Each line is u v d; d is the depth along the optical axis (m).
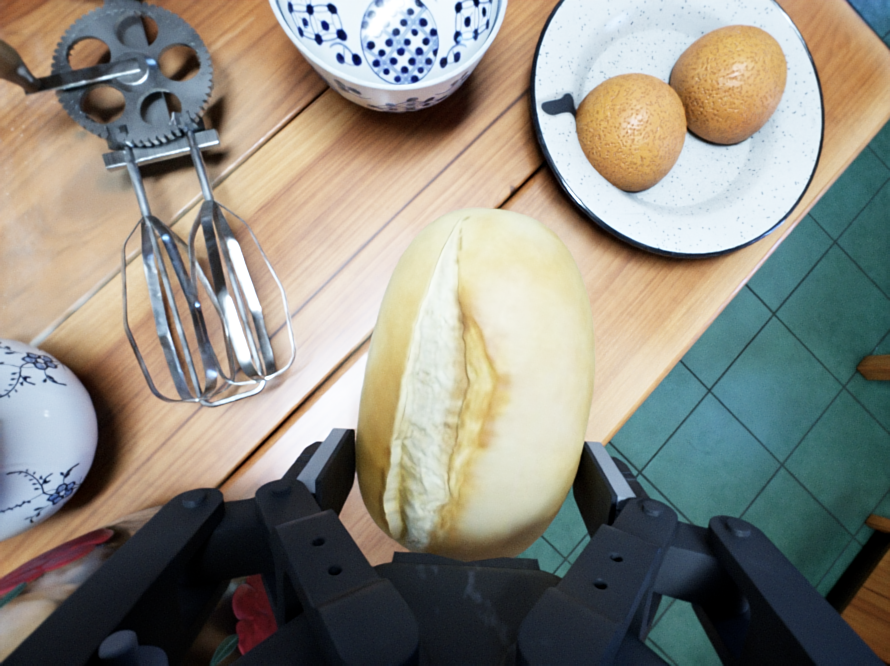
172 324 0.255
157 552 0.088
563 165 0.268
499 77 0.288
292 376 0.262
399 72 0.213
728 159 0.301
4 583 0.159
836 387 1.319
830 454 1.304
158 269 0.256
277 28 0.271
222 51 0.266
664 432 1.243
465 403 0.121
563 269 0.125
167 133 0.234
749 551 0.098
